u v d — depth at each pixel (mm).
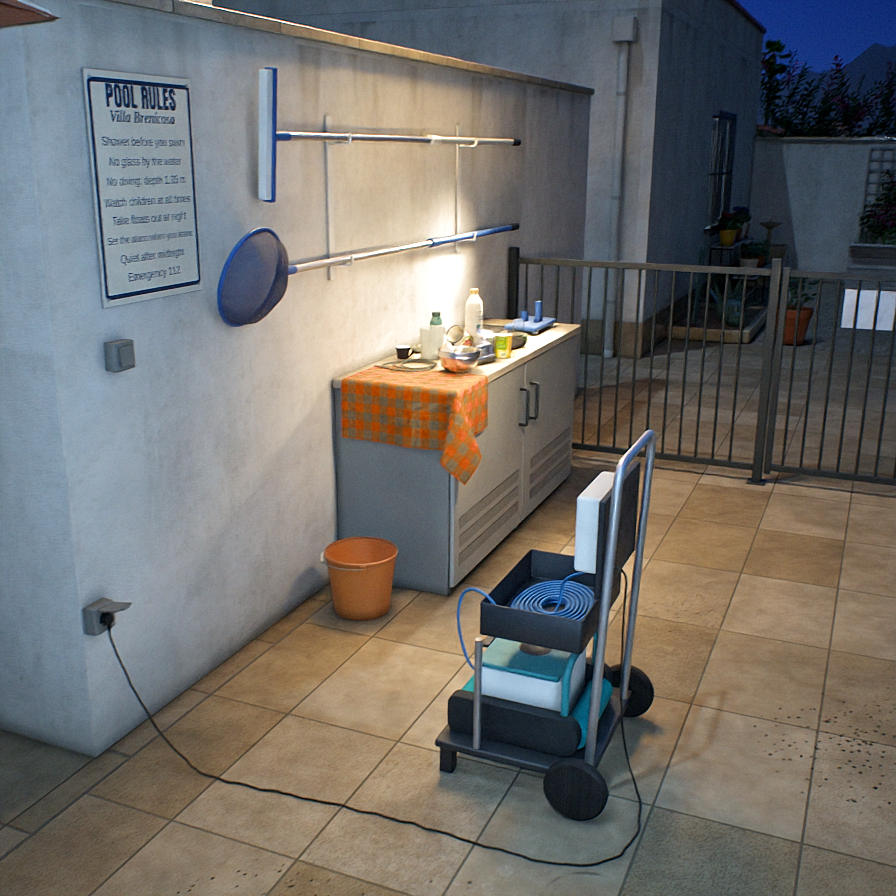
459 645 3774
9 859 2623
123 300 2933
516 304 5957
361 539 4139
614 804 2858
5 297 2736
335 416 4199
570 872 2587
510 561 4552
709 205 11867
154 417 3133
